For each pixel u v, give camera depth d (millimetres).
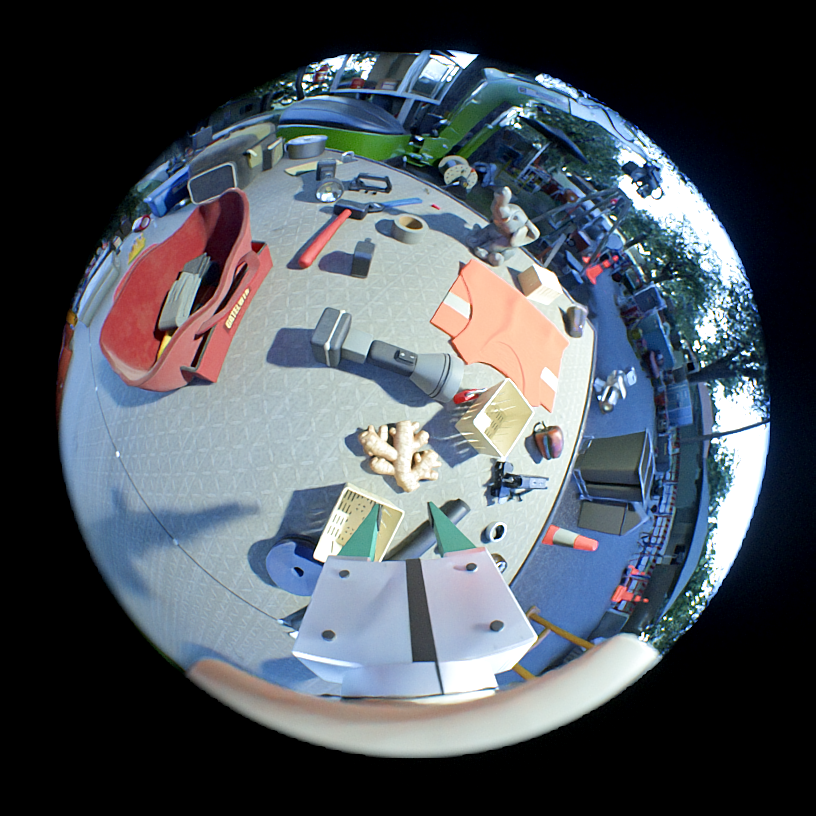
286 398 370
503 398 479
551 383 587
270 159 359
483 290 557
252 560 284
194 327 221
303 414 376
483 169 2328
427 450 437
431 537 371
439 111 1370
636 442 1236
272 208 412
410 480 390
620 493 1311
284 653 222
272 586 283
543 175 2899
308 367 392
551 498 526
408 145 1085
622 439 1425
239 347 351
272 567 261
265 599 266
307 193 458
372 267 473
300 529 334
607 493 1463
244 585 259
